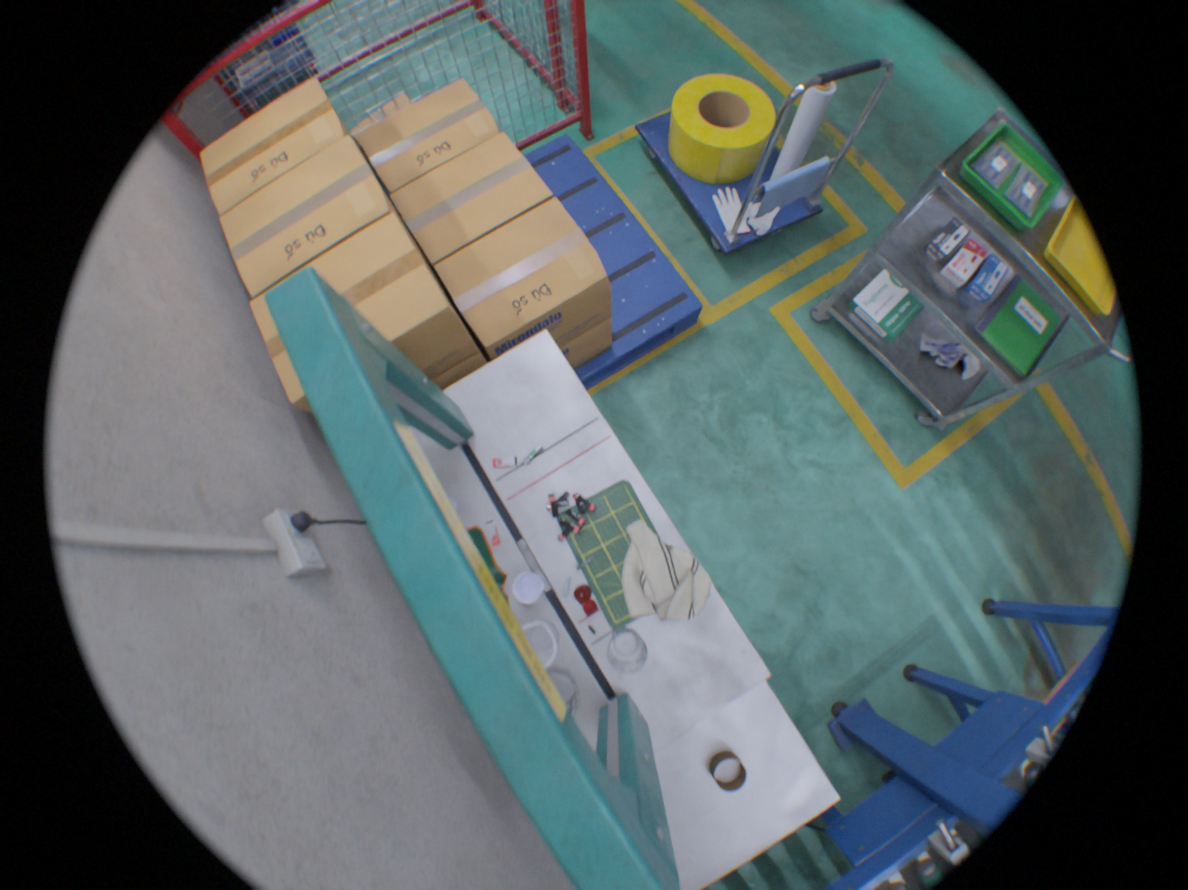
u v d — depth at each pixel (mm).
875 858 940
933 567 1668
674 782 1098
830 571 1685
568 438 1050
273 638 669
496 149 1366
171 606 523
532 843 990
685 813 1082
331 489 1134
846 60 2163
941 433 1765
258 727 545
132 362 668
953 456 1745
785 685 1615
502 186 1337
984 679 1576
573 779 402
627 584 979
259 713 560
